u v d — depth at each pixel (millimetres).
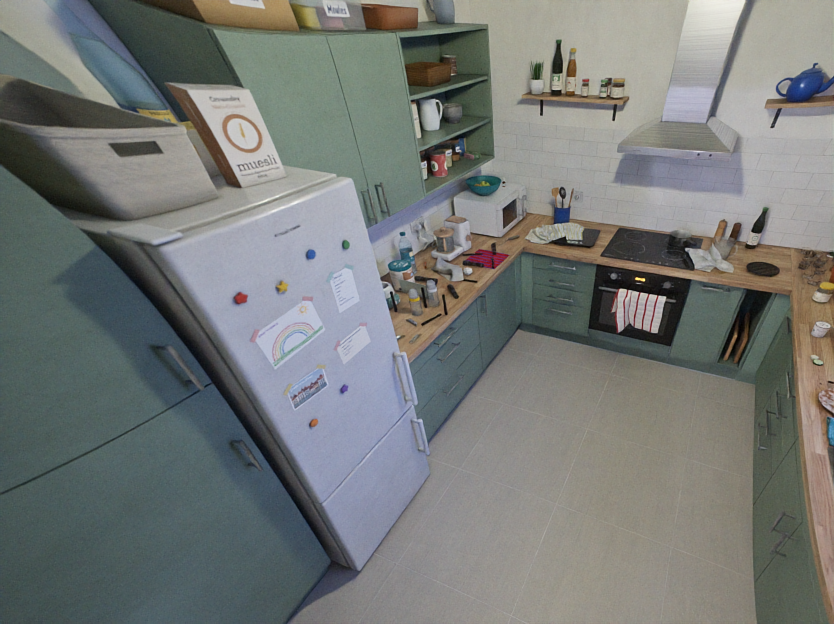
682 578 2154
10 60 1391
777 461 2089
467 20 2915
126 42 1508
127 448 1164
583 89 2808
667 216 3203
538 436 2829
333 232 1408
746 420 2950
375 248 2621
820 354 2124
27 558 1128
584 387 3194
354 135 1846
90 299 1022
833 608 1277
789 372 2306
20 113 1236
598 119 2990
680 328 3078
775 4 2425
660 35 2620
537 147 3250
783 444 2071
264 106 1492
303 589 1949
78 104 1217
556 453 2723
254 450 1486
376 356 1778
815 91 2442
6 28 1391
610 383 3229
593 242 3082
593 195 3310
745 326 3120
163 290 1111
